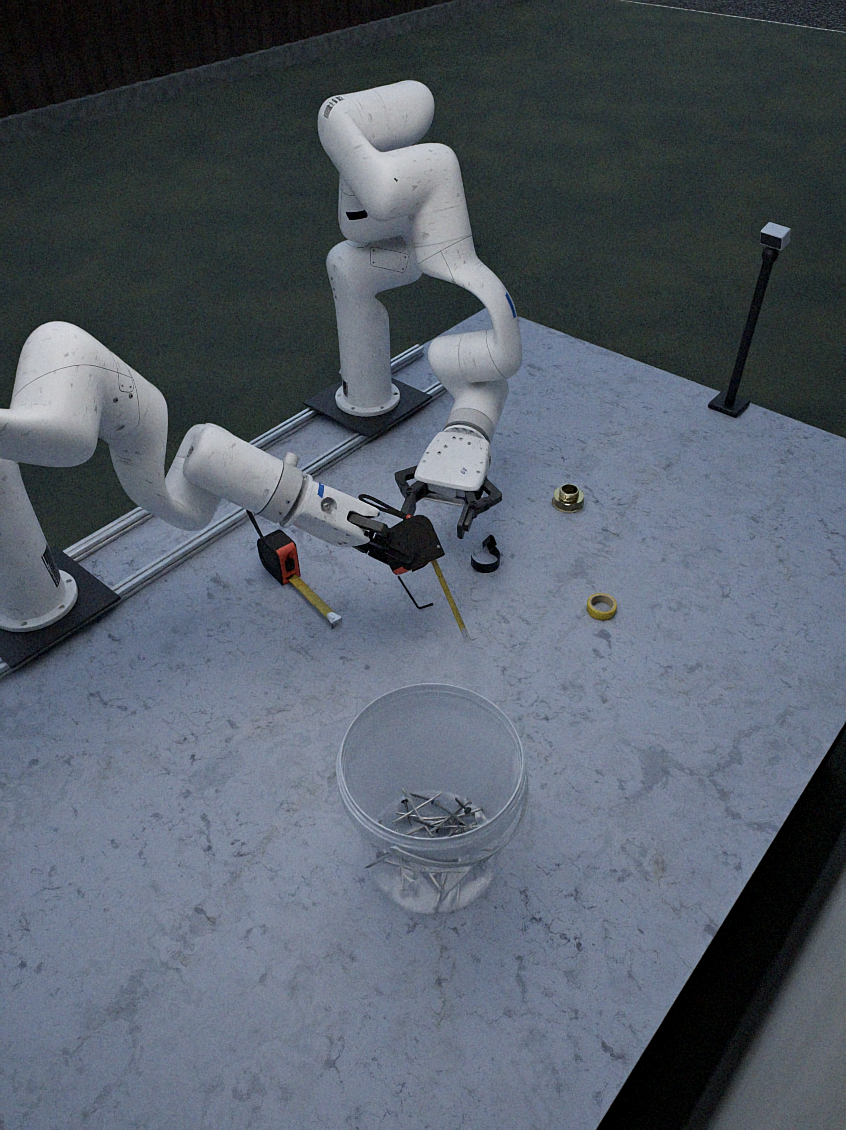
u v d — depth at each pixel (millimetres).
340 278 1453
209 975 906
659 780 1074
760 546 1389
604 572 1348
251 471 1028
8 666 1199
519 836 1020
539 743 1116
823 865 1805
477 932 937
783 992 973
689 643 1239
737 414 1655
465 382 1298
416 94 1198
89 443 853
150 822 1038
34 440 820
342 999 888
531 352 1849
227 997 890
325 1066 842
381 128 1181
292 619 1281
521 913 952
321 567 1363
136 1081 834
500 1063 843
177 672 1209
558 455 1576
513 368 1258
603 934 934
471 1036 861
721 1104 938
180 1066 843
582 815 1039
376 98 1175
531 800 1055
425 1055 848
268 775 1084
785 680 1188
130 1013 880
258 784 1075
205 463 1006
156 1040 861
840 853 1436
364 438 1595
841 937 715
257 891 973
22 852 1011
